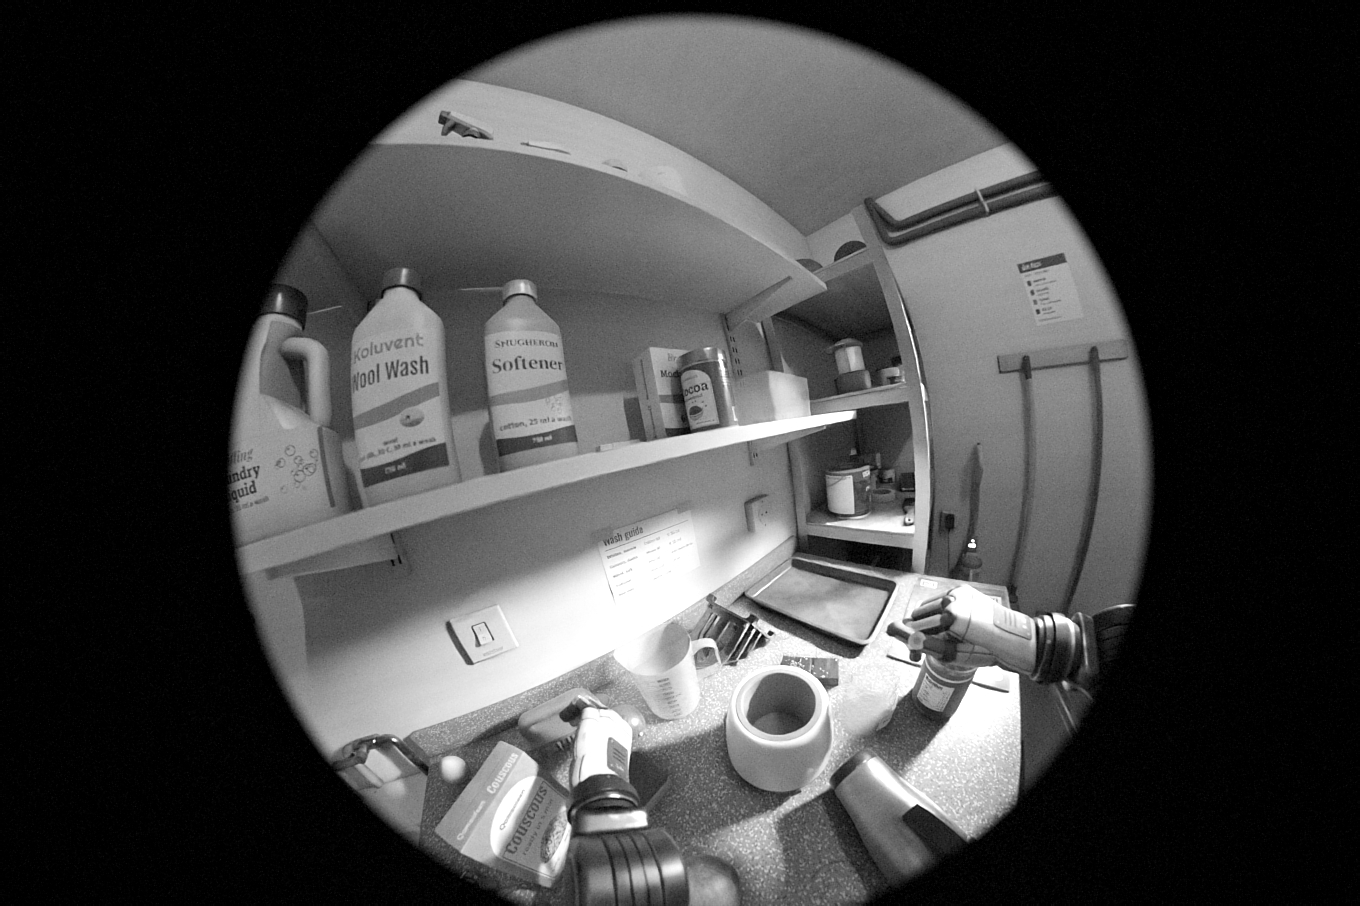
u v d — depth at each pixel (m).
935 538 0.988
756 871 0.087
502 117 0.204
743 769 0.176
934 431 0.919
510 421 0.221
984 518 0.775
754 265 0.398
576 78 0.212
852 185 0.661
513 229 0.201
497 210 0.164
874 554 0.898
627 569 0.453
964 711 0.164
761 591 0.623
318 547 0.062
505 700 0.287
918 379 0.429
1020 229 0.323
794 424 0.348
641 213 0.241
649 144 0.455
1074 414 0.390
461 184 0.113
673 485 0.520
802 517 0.778
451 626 0.263
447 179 0.100
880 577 0.497
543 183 0.155
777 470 0.746
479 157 0.097
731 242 0.327
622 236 0.277
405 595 0.226
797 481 0.765
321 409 0.102
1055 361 0.405
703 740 0.265
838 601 0.499
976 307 0.607
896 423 1.064
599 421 0.427
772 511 0.681
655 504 0.494
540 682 0.336
